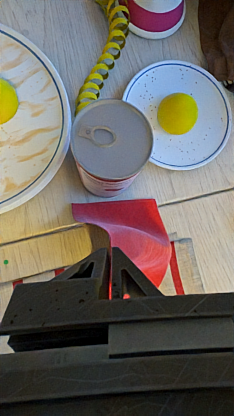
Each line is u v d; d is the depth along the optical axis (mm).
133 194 302
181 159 305
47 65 270
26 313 74
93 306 74
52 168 253
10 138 268
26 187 251
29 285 82
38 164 262
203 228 309
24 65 276
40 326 71
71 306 75
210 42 341
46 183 266
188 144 313
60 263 280
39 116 273
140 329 70
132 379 59
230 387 58
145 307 73
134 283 112
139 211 298
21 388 59
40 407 59
